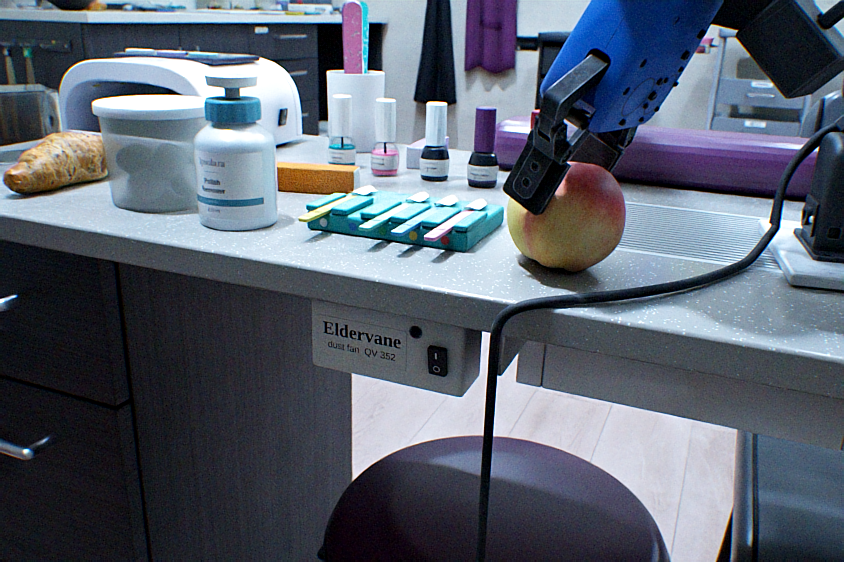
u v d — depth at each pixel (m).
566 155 0.462
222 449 0.840
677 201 0.739
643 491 1.566
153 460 0.734
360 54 0.892
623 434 1.778
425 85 3.975
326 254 0.547
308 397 1.008
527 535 0.721
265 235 0.588
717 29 3.478
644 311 0.458
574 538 0.721
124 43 2.408
